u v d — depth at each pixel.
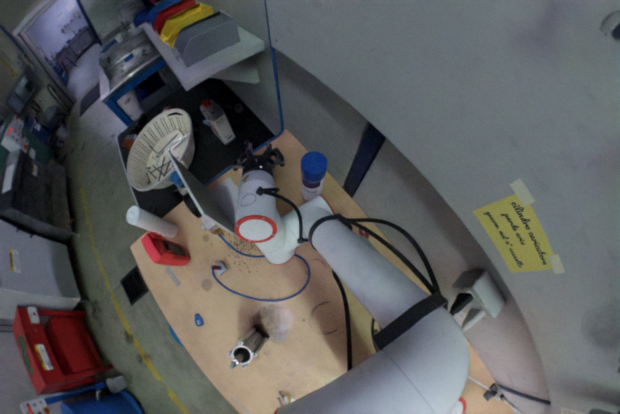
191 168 0.874
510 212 0.200
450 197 0.283
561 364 0.147
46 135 1.515
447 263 0.466
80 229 1.513
